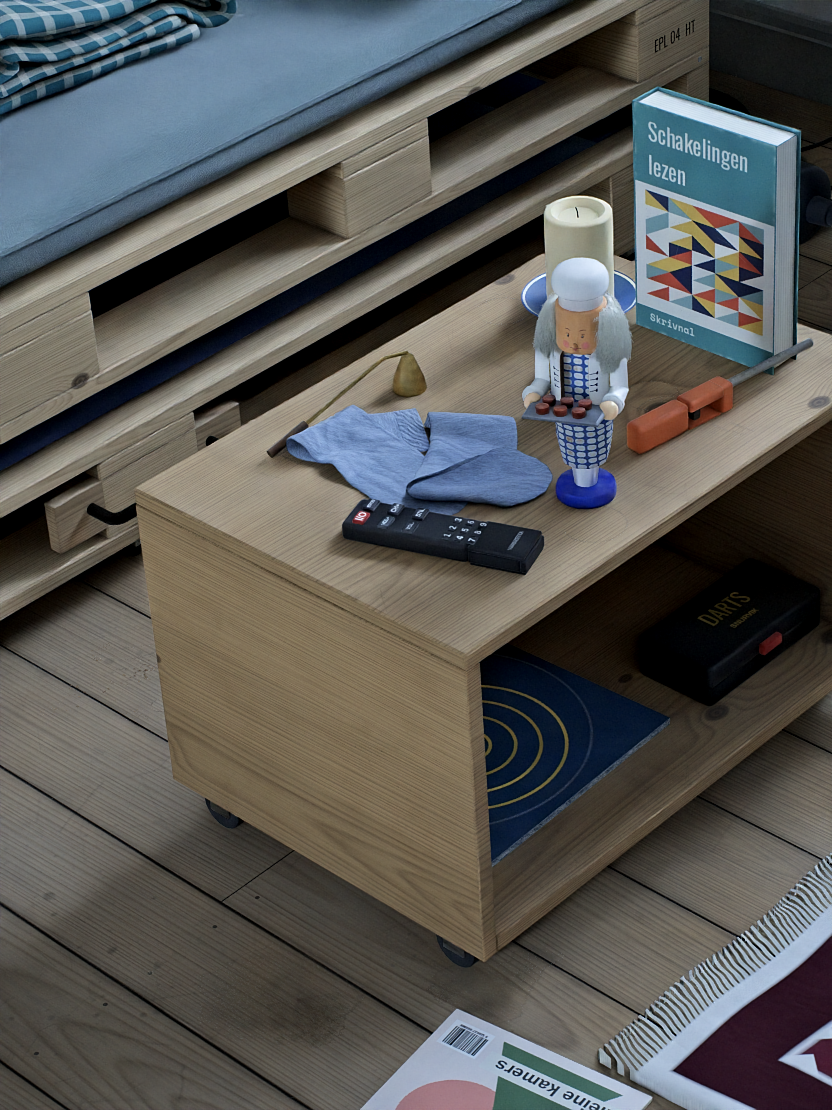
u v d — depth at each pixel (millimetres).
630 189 3631
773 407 2648
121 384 3144
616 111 3681
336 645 2478
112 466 3101
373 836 2577
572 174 3553
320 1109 2491
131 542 3167
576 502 2519
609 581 3000
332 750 2560
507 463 2580
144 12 3125
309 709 2556
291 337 3248
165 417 3136
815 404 2648
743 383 2688
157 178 2992
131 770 2910
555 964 2629
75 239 2944
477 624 2385
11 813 2863
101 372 3032
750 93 4174
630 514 2511
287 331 3261
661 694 2829
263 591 2521
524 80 3778
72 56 3074
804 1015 2538
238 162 3084
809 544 2885
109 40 3091
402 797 2514
